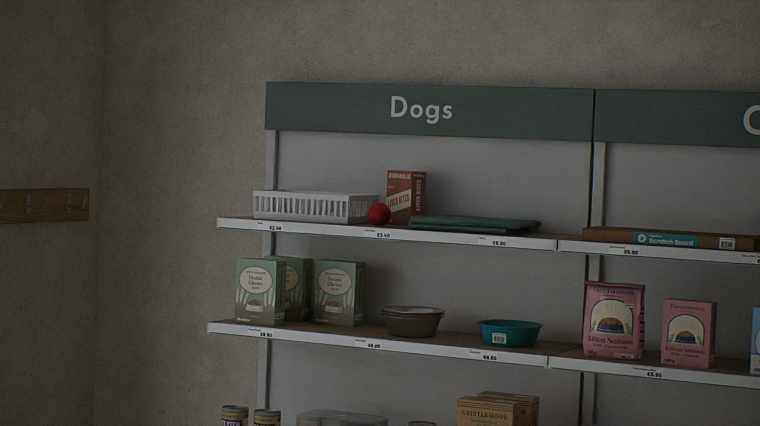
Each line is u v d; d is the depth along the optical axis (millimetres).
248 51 4664
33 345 4649
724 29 4040
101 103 4886
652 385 4106
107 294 4905
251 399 4684
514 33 4293
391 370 4437
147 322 4842
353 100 4434
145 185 4834
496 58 4318
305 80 4581
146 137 4829
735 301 4006
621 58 4162
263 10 4638
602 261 4158
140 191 4843
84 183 4830
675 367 3791
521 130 4215
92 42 4827
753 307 3728
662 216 4085
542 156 4226
